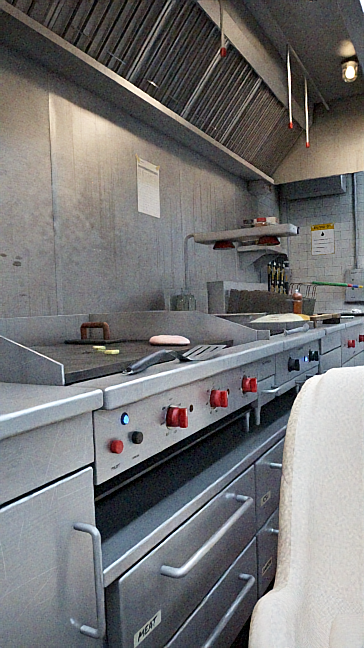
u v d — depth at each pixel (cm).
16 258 176.2
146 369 93.4
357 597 112.3
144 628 85.1
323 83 340.8
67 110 200.7
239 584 124.8
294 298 252.3
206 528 107.8
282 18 259.4
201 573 105.4
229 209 352.2
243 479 127.8
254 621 81.6
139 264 247.6
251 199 392.9
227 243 248.1
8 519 59.0
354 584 114.2
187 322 169.4
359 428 122.9
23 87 179.3
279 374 159.5
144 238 252.0
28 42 171.0
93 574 73.1
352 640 92.1
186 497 104.3
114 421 80.0
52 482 66.9
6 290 172.1
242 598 114.5
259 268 396.4
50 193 191.8
